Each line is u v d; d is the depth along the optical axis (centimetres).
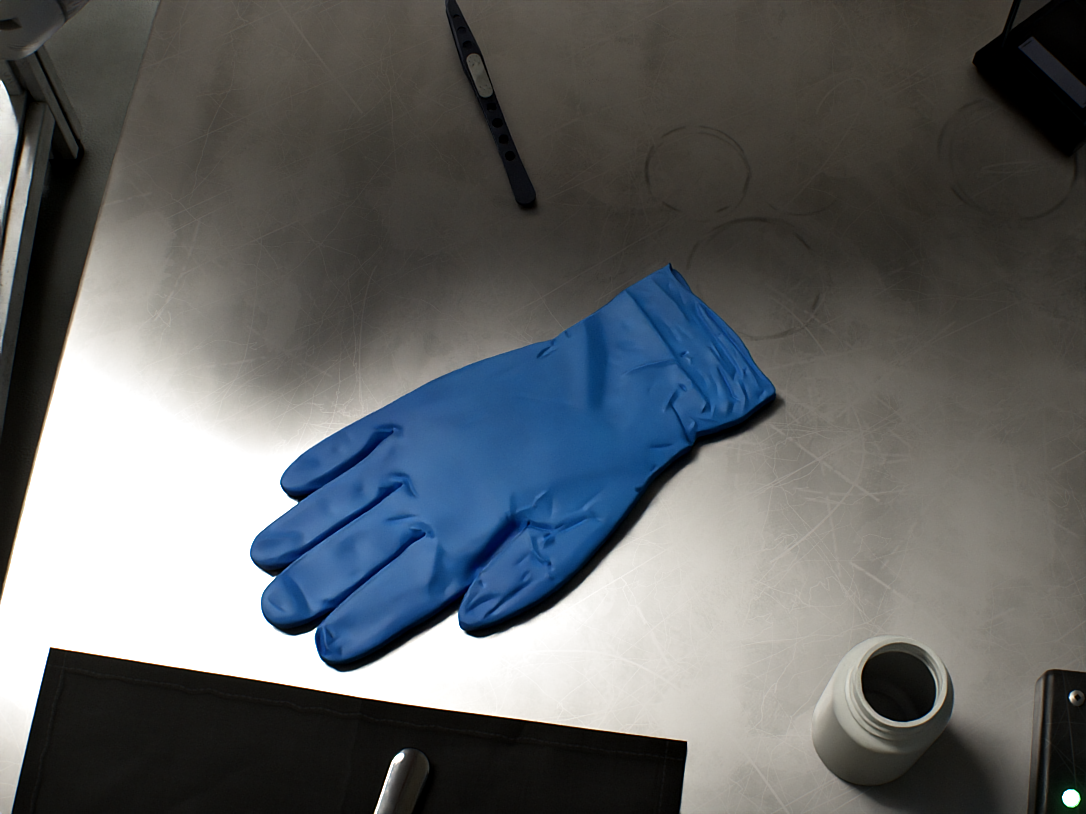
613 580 76.8
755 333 81.2
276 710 74.6
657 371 79.3
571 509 76.8
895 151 84.9
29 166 172.8
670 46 87.3
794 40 87.4
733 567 76.9
